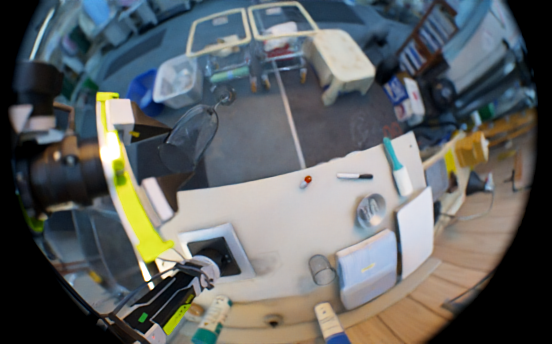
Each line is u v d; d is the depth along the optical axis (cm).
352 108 148.0
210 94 155.4
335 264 34.0
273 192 43.0
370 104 149.7
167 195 10.5
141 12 180.1
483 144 27.3
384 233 34.4
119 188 7.7
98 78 188.4
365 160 45.3
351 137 138.0
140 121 12.8
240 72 131.8
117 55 205.2
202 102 152.5
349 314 21.2
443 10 56.9
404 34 206.9
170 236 36.9
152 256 6.1
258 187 43.6
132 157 132.3
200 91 150.2
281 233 38.8
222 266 29.5
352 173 44.2
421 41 97.6
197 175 127.5
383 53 179.0
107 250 30.1
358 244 34.7
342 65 120.0
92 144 6.2
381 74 145.4
